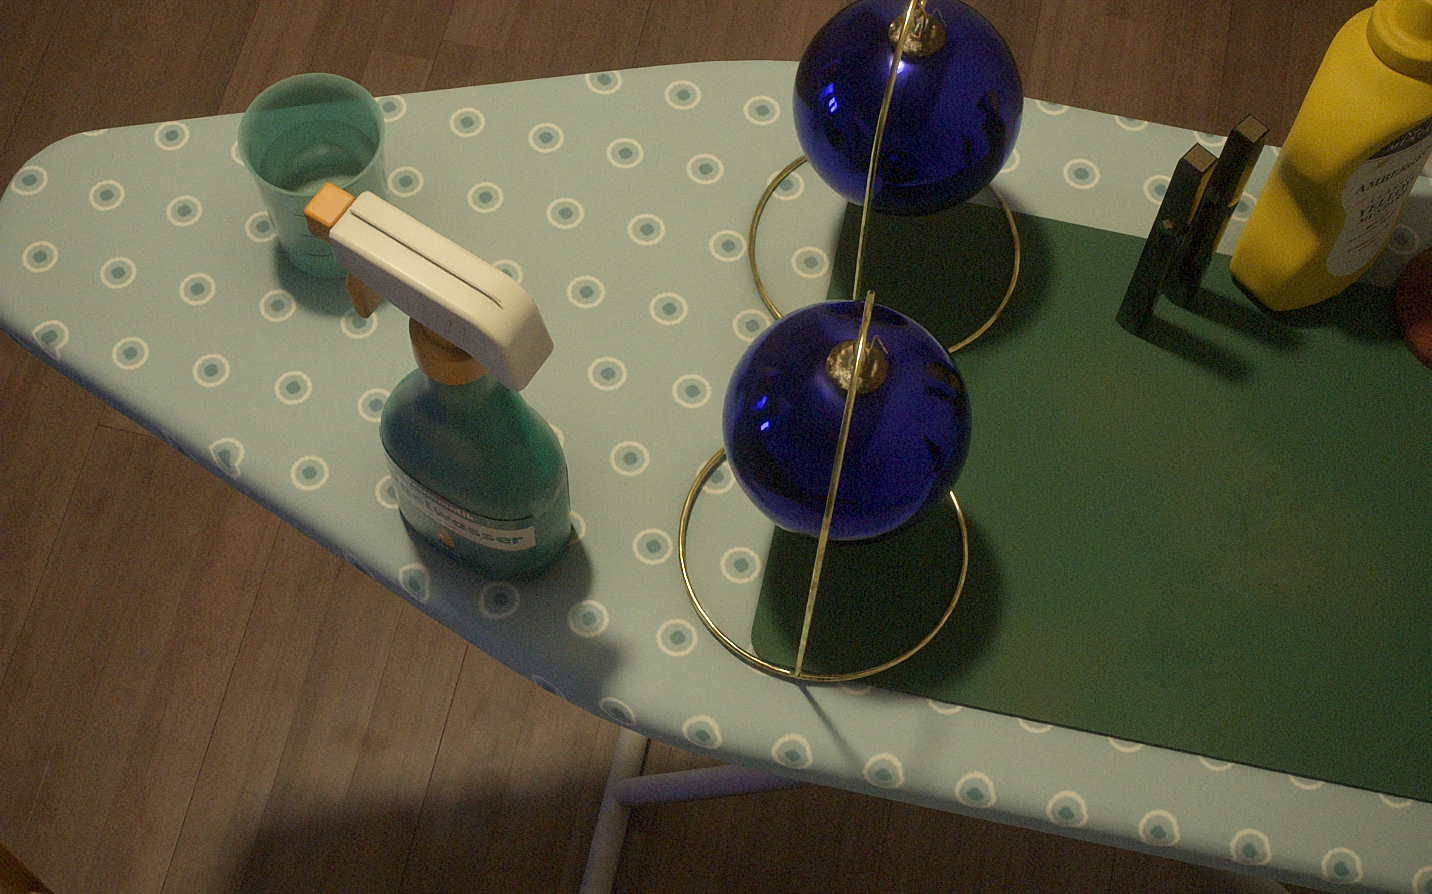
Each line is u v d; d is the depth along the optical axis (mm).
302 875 1793
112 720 1848
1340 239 977
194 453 1003
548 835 1811
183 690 1861
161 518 1930
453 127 1069
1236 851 920
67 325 1018
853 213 1048
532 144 1065
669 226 1046
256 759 1835
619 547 973
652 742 1848
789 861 1805
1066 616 959
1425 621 960
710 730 939
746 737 938
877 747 935
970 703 941
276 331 1018
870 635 954
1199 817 923
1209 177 907
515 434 870
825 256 1040
